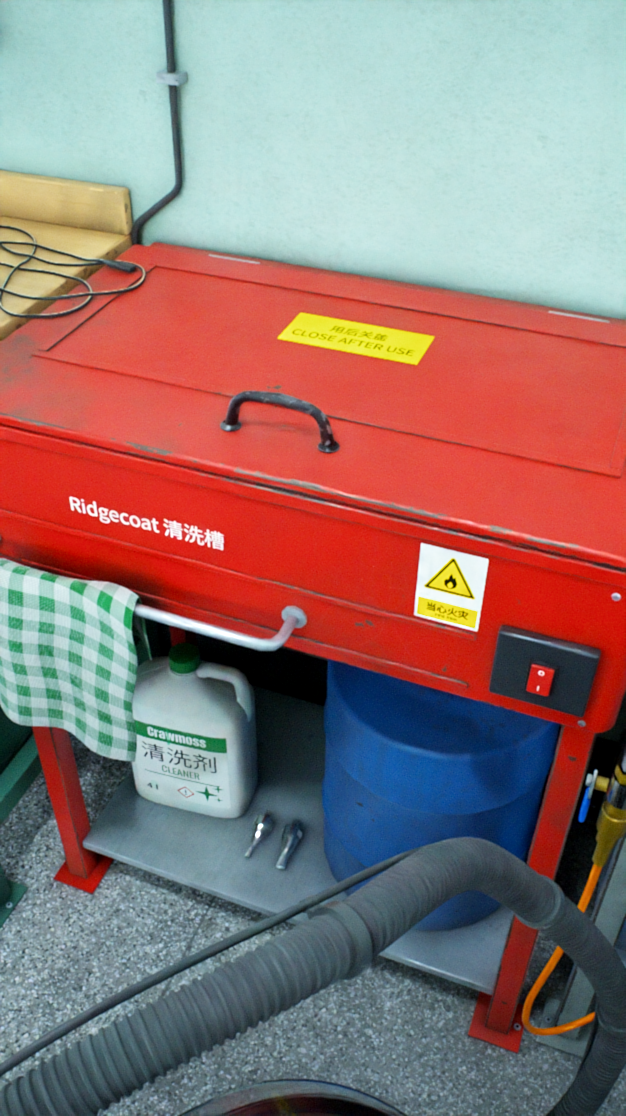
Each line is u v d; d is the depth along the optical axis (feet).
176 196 4.251
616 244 3.689
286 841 4.761
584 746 3.152
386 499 2.811
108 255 4.272
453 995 4.557
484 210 3.798
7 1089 1.381
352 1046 4.371
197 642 5.976
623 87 3.365
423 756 3.719
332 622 3.179
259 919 4.855
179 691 4.509
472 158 3.698
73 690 3.618
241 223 4.214
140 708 4.576
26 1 3.969
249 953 1.503
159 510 3.168
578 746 3.162
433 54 3.529
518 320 3.708
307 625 3.230
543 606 2.824
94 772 5.551
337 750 4.098
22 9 3.996
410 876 1.707
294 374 3.372
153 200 4.303
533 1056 4.337
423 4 3.442
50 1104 1.344
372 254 4.078
